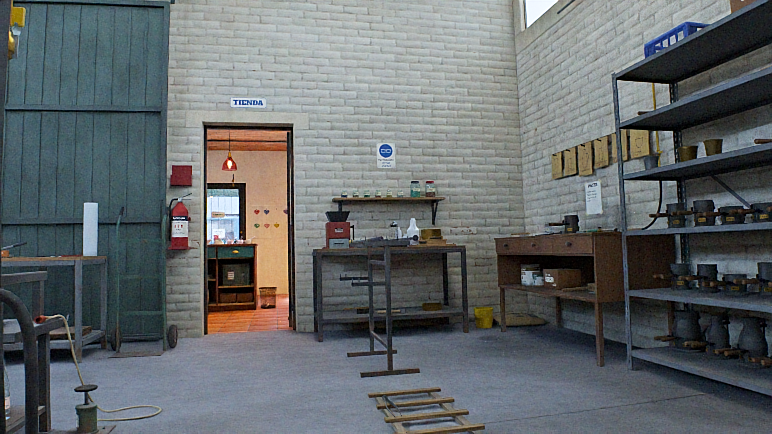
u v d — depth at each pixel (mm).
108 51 4558
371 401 2596
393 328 4964
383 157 5154
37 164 4351
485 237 5333
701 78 3088
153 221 4499
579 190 4441
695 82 3137
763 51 2660
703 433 1968
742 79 2254
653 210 3540
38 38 4432
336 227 4576
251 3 4986
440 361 3472
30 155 4352
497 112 5477
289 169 5162
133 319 4441
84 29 4525
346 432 2156
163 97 4592
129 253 4475
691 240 3196
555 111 4814
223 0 4928
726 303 2360
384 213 5118
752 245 2759
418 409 2445
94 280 4395
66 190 4398
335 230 4572
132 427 2235
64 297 4330
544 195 5032
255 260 6846
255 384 2972
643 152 3557
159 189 4571
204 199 4896
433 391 2658
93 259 3902
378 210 5109
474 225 5321
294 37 5055
